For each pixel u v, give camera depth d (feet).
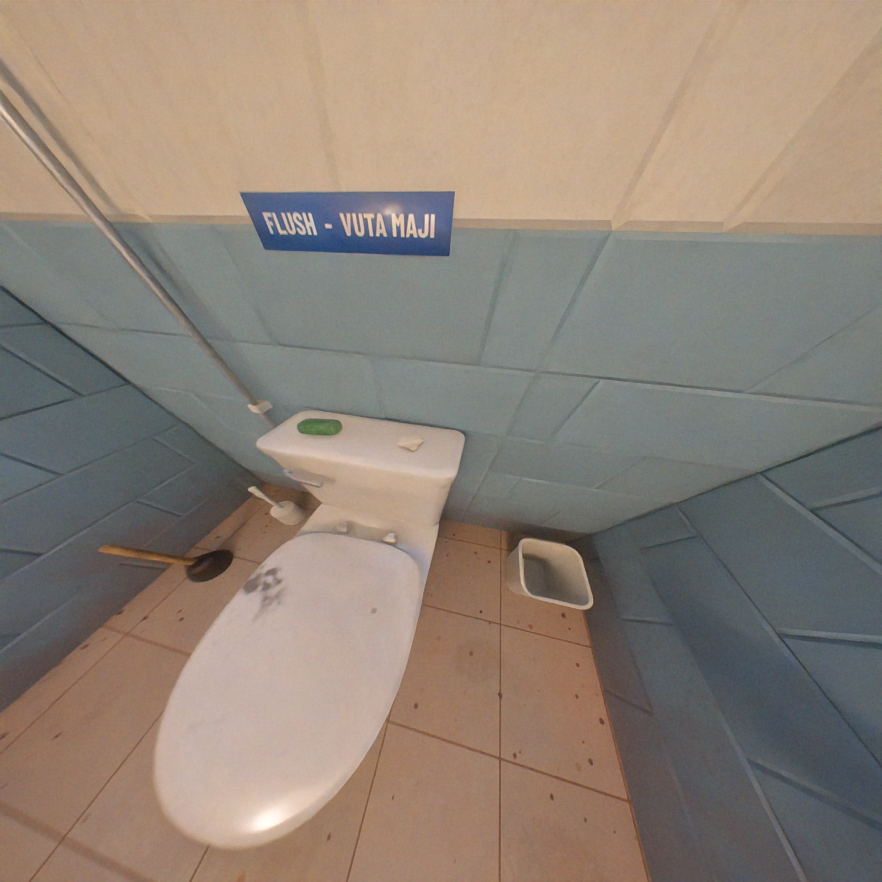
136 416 2.174
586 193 0.673
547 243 0.778
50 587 1.928
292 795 0.968
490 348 1.123
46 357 1.649
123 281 1.237
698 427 1.247
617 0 0.464
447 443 1.467
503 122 0.604
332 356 1.363
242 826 0.912
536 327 1.001
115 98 0.709
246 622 1.430
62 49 0.654
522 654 2.271
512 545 3.205
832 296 0.740
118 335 1.599
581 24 0.489
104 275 1.231
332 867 1.422
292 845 1.472
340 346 1.293
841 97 0.499
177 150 0.776
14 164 0.903
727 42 0.475
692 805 1.322
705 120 0.548
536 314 0.960
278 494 3.768
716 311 0.830
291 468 1.519
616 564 2.293
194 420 2.465
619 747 1.810
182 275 1.141
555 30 0.499
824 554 1.095
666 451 1.437
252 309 1.214
